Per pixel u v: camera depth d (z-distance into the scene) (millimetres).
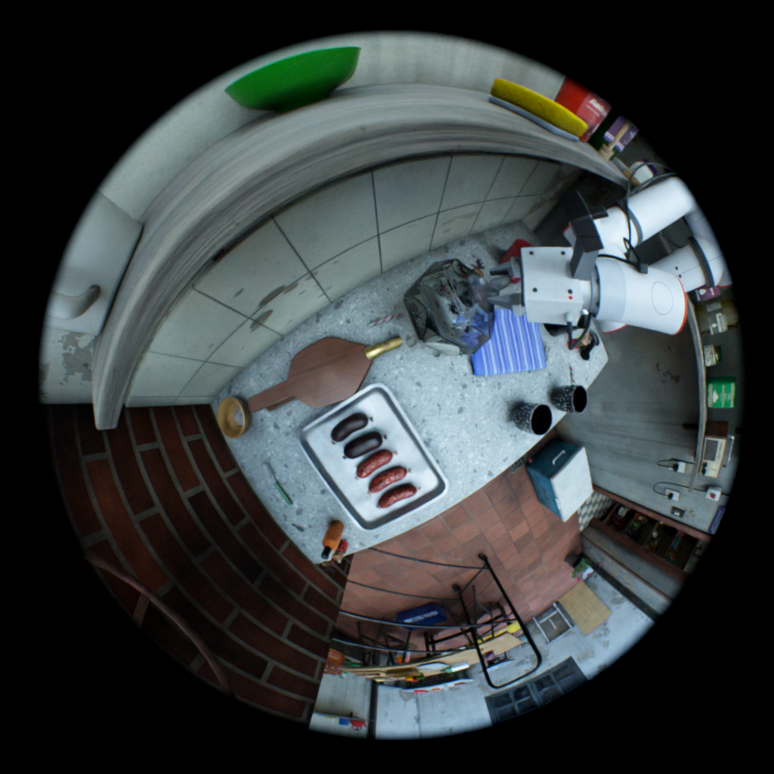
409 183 225
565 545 1293
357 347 442
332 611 333
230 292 237
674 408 263
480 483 457
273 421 465
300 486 459
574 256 129
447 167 206
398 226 328
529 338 459
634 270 86
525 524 1318
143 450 186
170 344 206
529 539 1309
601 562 814
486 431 462
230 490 382
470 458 460
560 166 193
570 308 160
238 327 322
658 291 66
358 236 305
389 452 436
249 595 202
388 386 467
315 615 281
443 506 456
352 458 426
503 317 458
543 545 1302
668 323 69
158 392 247
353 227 277
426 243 435
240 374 470
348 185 187
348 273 400
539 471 1142
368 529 427
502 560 1303
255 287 269
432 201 289
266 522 424
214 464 380
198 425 389
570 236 182
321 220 228
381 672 505
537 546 1303
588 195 267
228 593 165
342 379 427
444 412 464
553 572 1275
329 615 312
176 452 278
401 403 466
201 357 300
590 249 93
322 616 293
